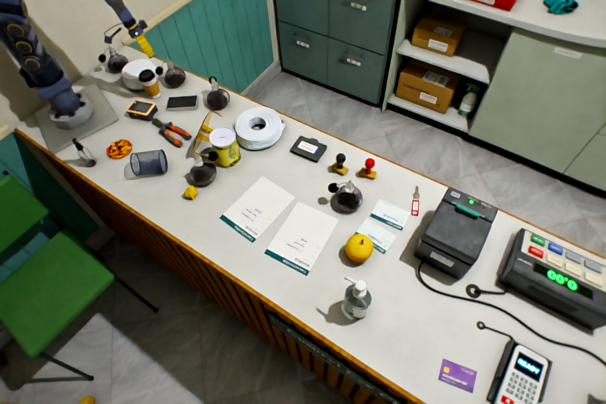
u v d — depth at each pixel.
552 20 1.700
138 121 1.456
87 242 2.124
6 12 1.110
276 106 2.796
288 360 1.803
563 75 1.796
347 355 0.938
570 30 1.648
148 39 1.866
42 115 1.497
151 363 1.833
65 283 1.569
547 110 1.969
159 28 1.891
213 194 1.240
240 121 1.341
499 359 0.905
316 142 1.318
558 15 1.718
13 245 1.724
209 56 2.281
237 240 1.137
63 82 1.317
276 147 1.338
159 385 1.774
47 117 1.488
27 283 1.579
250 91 2.784
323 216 1.164
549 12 1.736
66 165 1.355
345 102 2.772
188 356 1.842
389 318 0.980
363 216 1.156
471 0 1.824
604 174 2.032
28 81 1.316
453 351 0.924
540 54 1.790
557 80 1.829
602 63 1.674
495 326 0.950
